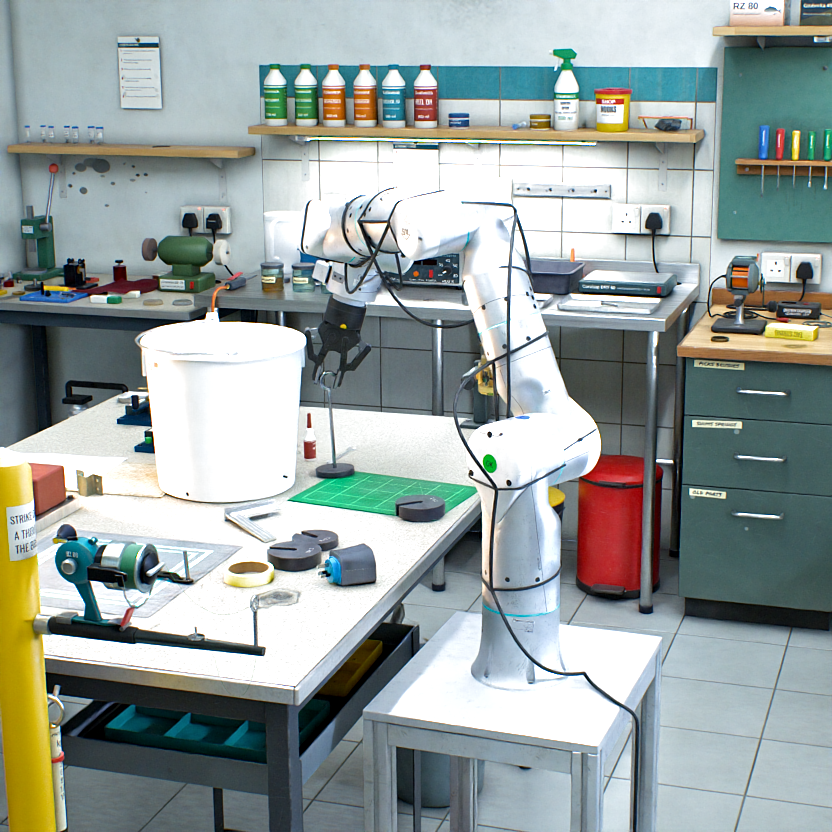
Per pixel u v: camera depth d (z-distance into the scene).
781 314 4.723
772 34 4.521
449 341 5.263
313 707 2.636
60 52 5.451
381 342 5.338
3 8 5.433
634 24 4.845
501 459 2.496
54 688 2.190
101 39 5.393
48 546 2.797
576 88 4.834
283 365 3.008
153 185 5.460
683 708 4.042
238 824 3.490
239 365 2.953
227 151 5.198
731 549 4.484
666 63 4.843
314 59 5.180
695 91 4.836
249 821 3.503
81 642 2.380
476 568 5.045
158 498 3.065
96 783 3.679
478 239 2.614
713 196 4.893
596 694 2.564
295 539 2.778
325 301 4.711
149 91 5.371
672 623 4.590
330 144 5.230
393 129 4.968
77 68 5.445
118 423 3.604
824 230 4.788
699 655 4.366
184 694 2.313
